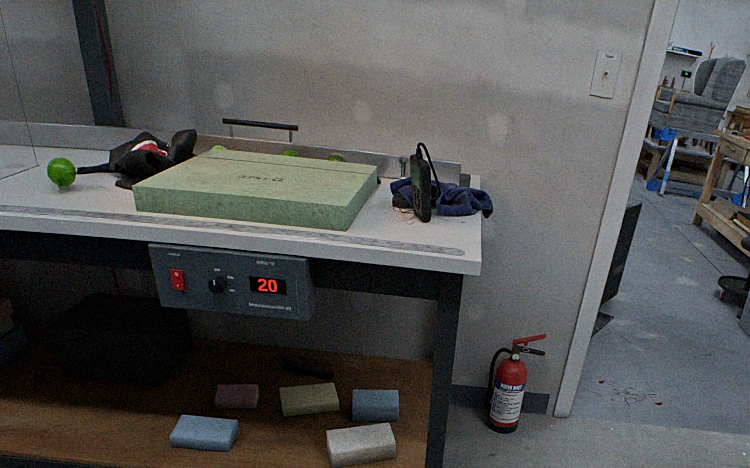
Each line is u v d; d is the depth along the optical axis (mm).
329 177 1194
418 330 1978
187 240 982
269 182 1105
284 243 990
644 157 7313
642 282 3660
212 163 1186
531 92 1512
